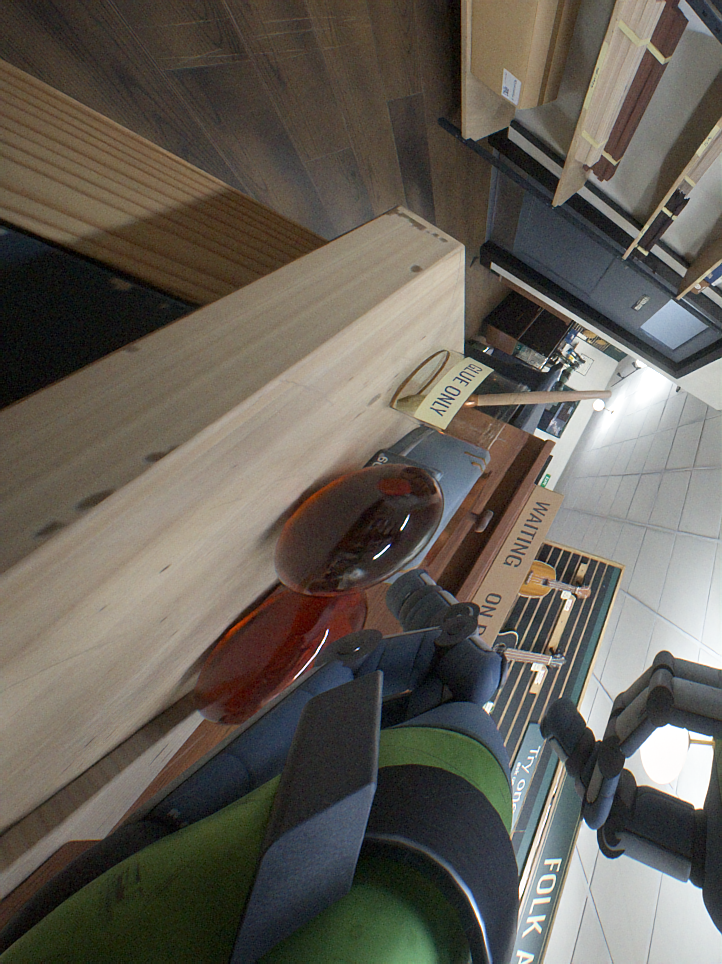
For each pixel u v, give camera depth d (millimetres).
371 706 72
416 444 329
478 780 79
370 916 55
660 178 1517
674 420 4209
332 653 107
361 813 58
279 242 157
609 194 1670
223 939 50
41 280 114
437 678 112
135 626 136
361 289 147
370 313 146
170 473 103
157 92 599
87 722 149
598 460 5903
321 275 140
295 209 964
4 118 123
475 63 1047
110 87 551
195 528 131
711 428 3352
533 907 1481
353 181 1078
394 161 1176
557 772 1652
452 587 451
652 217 1309
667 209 1279
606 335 2850
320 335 132
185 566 141
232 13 619
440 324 228
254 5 638
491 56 1017
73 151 130
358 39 833
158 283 130
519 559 510
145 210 135
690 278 1655
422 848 61
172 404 104
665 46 982
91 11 494
